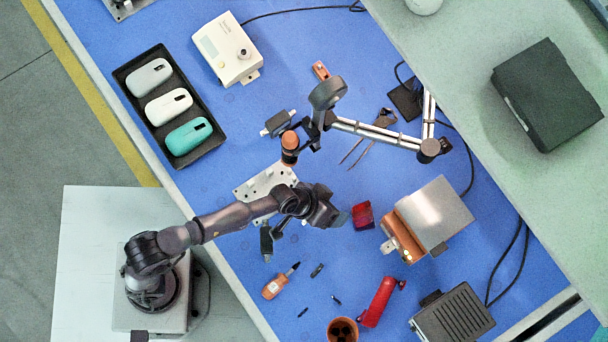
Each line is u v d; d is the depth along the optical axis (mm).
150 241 1567
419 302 2015
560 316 2025
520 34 1448
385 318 2008
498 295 2017
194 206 2055
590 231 1373
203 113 2106
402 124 2120
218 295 2187
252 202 1689
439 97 1418
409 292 2024
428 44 1439
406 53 1435
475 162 2104
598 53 1445
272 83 2134
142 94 2094
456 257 2047
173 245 1577
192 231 1600
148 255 1558
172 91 2093
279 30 2167
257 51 2099
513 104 1377
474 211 2075
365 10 2152
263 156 2090
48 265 2883
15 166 2958
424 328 1922
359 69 2150
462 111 1413
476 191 2087
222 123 2106
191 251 2108
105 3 2161
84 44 2142
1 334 2826
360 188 2079
